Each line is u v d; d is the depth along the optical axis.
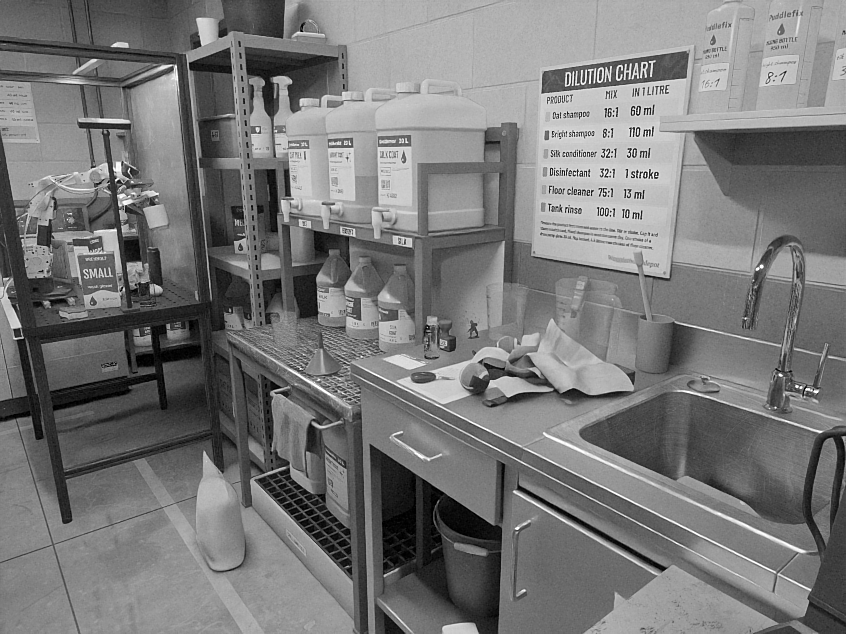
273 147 2.547
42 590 1.953
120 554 2.130
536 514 1.062
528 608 1.122
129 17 3.786
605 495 0.919
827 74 1.121
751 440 1.200
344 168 1.873
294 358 1.959
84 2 3.592
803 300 1.217
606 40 1.466
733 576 0.774
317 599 1.911
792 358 1.165
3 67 3.450
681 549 0.829
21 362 2.878
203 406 3.392
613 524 0.952
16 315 2.265
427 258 1.612
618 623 0.722
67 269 2.806
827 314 1.187
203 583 1.984
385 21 2.135
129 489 2.546
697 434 1.289
